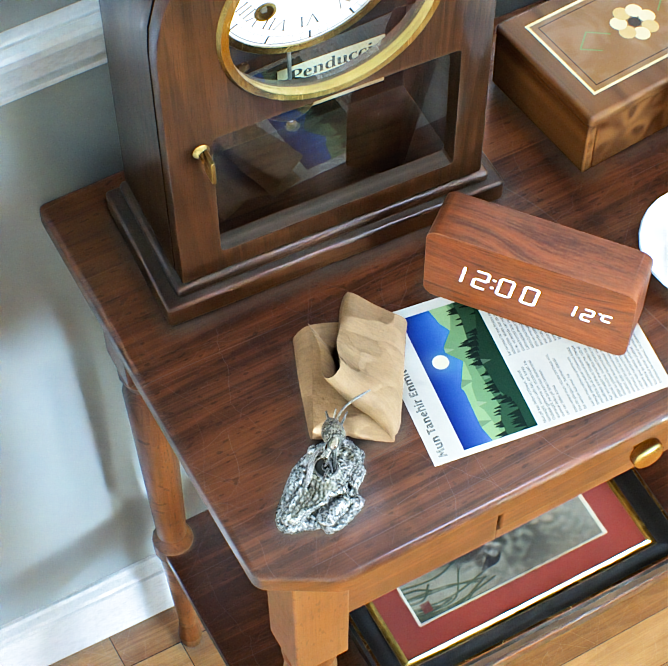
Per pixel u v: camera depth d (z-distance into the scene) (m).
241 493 1.166
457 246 1.198
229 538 1.152
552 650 1.925
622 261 1.183
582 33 1.296
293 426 1.194
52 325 1.468
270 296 1.254
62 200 1.303
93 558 1.809
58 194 1.344
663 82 1.272
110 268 1.268
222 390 1.210
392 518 1.155
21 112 1.253
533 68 1.284
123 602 1.886
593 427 1.194
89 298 1.258
